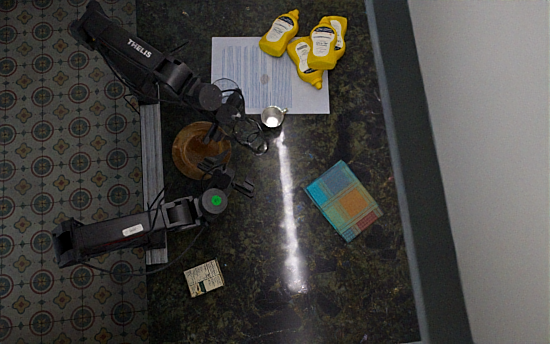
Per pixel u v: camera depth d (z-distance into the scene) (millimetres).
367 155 1308
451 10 1010
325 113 1334
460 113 1016
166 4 1405
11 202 1981
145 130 1283
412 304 1214
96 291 1903
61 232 801
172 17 1395
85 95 2105
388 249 1247
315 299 1211
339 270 1230
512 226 846
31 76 2120
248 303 1205
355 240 1250
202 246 1236
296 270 1228
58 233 816
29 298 1890
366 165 1301
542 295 774
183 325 1188
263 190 1277
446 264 306
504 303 904
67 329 1866
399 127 328
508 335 901
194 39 1380
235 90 905
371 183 1289
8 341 1850
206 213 882
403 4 352
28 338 1854
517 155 807
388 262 1238
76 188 2003
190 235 1243
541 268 769
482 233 967
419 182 319
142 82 1147
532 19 729
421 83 336
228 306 1202
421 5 1178
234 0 1414
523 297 833
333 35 1280
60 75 2125
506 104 827
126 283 1914
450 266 306
